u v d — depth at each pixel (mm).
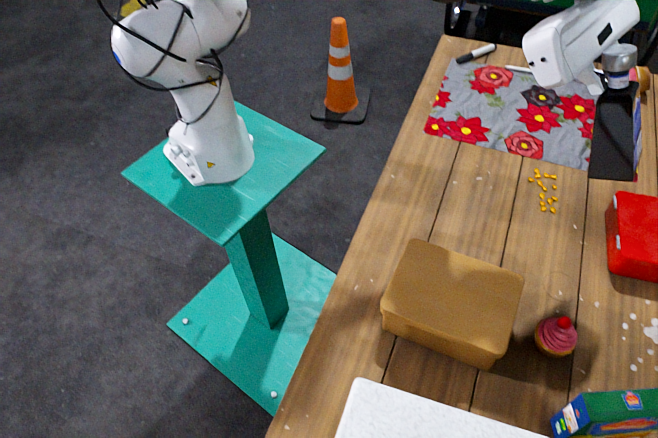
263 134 1157
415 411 533
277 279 1520
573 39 586
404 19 2870
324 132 2286
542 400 744
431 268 797
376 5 2984
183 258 1878
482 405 744
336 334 829
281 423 742
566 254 906
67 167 2221
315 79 2543
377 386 553
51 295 1801
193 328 1681
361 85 2494
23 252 1931
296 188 2077
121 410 1526
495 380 767
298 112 2384
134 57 776
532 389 755
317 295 1740
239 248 1297
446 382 769
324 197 2038
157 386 1571
